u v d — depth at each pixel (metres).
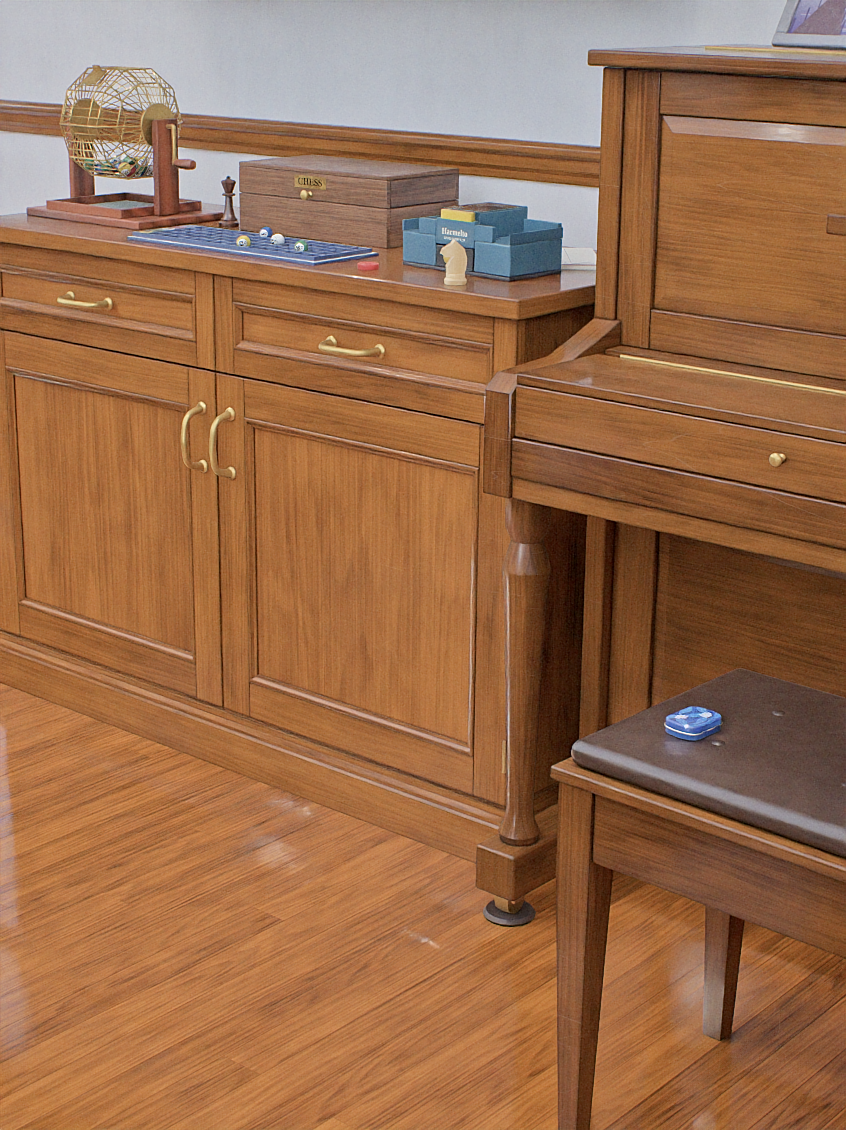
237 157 3.577
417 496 2.835
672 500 2.345
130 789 3.141
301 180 3.134
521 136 3.146
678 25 2.909
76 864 2.877
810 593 2.551
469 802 2.888
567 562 2.842
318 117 3.424
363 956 2.620
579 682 2.933
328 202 3.111
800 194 2.410
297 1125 2.234
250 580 3.102
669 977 2.573
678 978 2.571
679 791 1.988
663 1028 2.449
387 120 3.322
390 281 2.740
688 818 1.972
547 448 2.453
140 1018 2.458
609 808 2.058
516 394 2.470
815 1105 2.283
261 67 3.487
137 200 3.491
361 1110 2.265
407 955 2.624
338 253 2.912
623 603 2.755
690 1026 2.454
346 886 2.819
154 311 3.119
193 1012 2.474
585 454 2.416
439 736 2.911
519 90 3.127
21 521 3.474
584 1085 2.196
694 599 2.675
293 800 3.107
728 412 2.269
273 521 3.047
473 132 3.207
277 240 2.994
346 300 2.830
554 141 3.105
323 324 2.876
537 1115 2.259
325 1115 2.254
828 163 2.375
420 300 2.710
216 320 3.018
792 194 2.417
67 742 3.327
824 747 2.064
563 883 2.123
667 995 2.528
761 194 2.446
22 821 3.018
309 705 3.077
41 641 3.507
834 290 2.409
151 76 3.344
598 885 2.114
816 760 2.030
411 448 2.811
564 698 2.910
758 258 2.470
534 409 2.456
